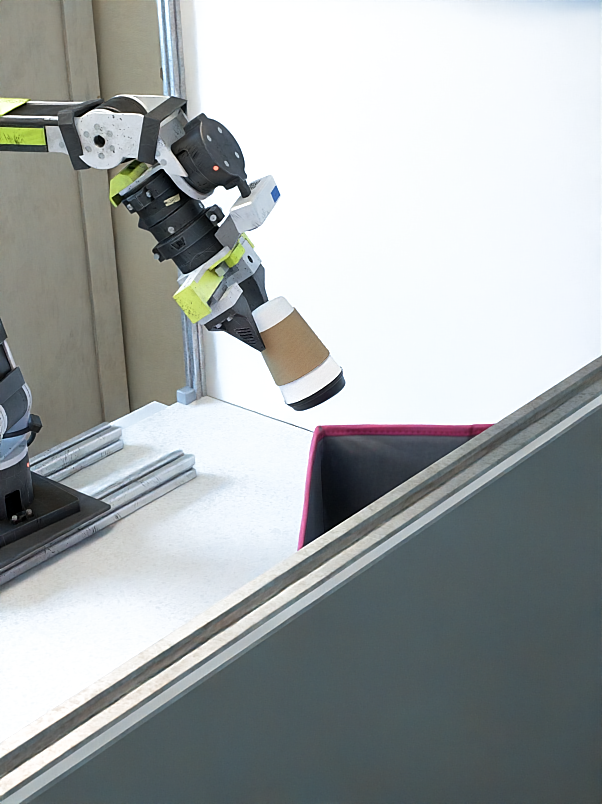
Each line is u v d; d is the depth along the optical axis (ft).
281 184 5.976
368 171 5.662
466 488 1.799
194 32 5.990
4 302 8.154
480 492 1.799
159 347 8.801
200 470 6.092
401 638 1.746
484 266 5.466
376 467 4.396
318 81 5.665
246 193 4.694
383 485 4.417
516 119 5.154
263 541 5.576
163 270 8.538
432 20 5.234
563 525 1.991
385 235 5.719
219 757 1.530
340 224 5.848
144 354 8.913
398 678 1.764
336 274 5.955
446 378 5.774
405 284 5.741
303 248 6.022
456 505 1.766
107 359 8.835
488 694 1.951
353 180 5.726
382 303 5.851
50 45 7.944
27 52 7.839
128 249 8.669
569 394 2.040
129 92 8.200
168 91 6.114
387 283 5.798
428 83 5.340
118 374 8.938
